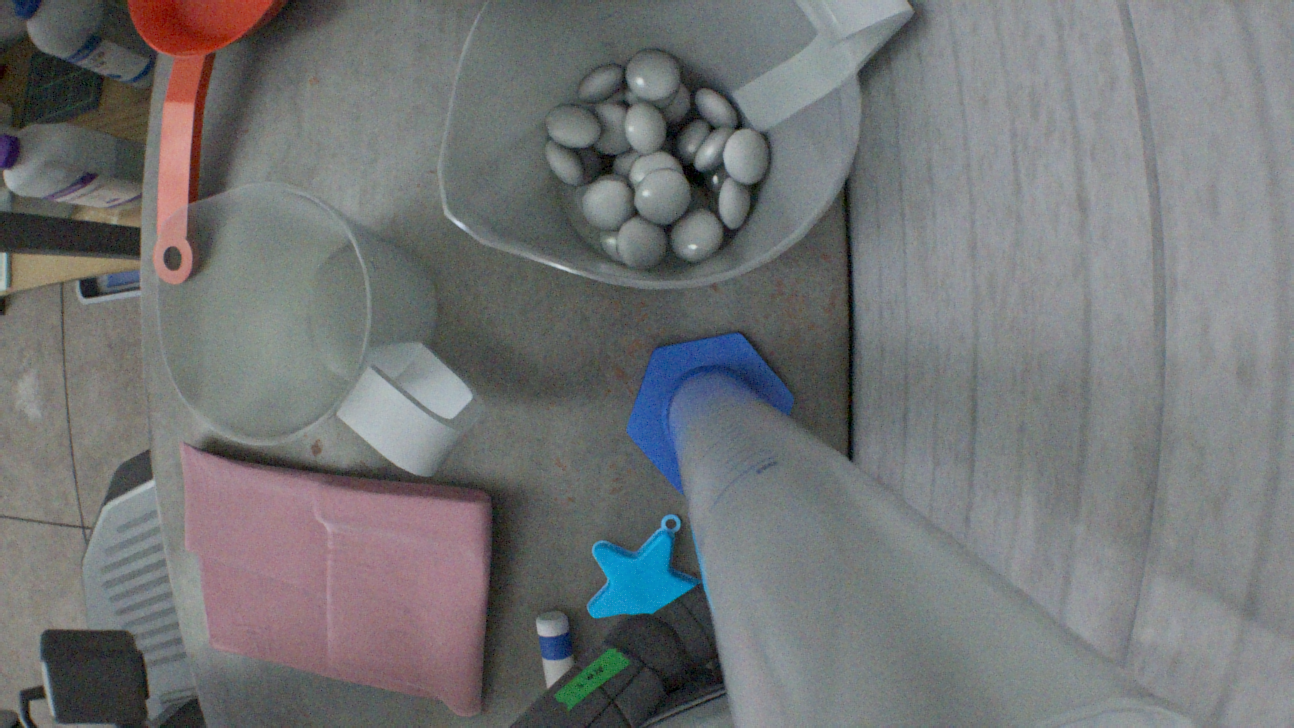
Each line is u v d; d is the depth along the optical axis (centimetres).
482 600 34.9
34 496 109.5
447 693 36.4
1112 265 13.3
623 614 36.8
